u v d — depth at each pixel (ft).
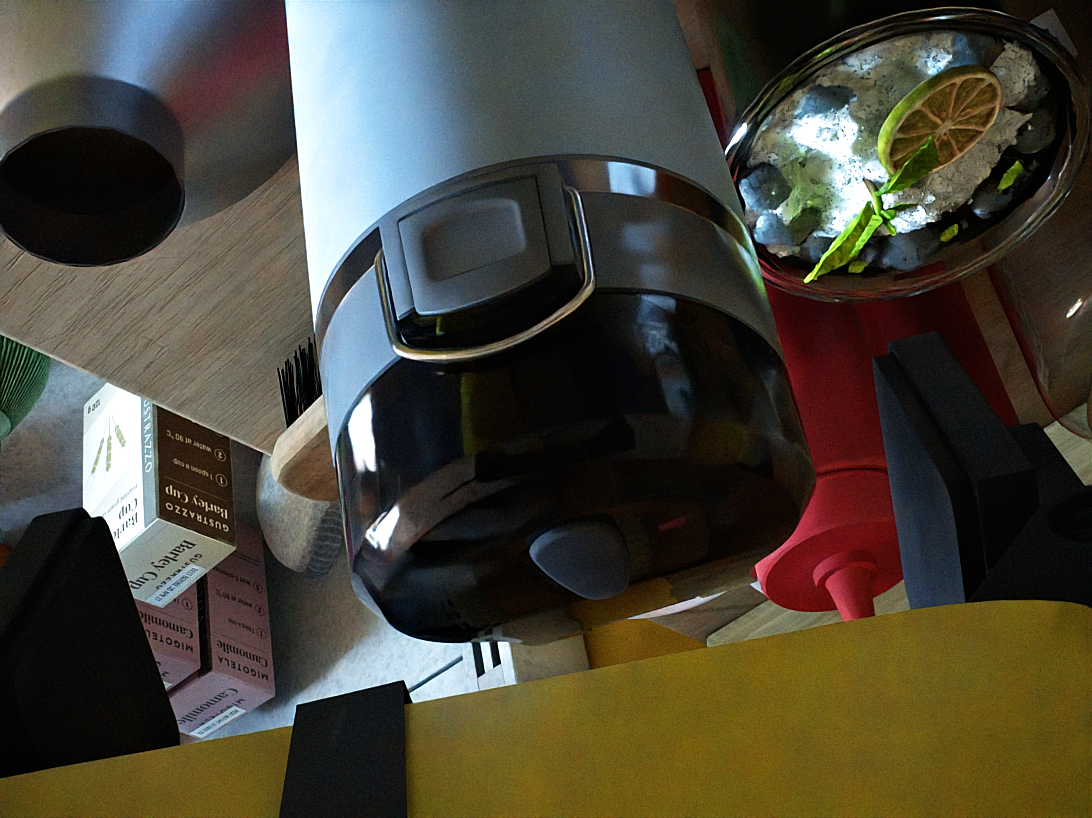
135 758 0.376
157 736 0.590
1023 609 0.355
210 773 0.357
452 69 0.947
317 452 1.871
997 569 0.418
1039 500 0.487
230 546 2.701
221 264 1.851
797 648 0.359
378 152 0.940
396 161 0.926
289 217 1.814
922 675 0.333
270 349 1.973
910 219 1.345
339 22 1.029
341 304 0.920
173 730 0.609
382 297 0.853
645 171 0.908
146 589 2.758
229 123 1.570
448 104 0.932
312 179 1.003
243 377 2.004
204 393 2.014
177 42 1.482
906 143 1.247
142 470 2.694
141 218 1.572
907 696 0.325
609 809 0.303
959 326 1.850
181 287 1.868
